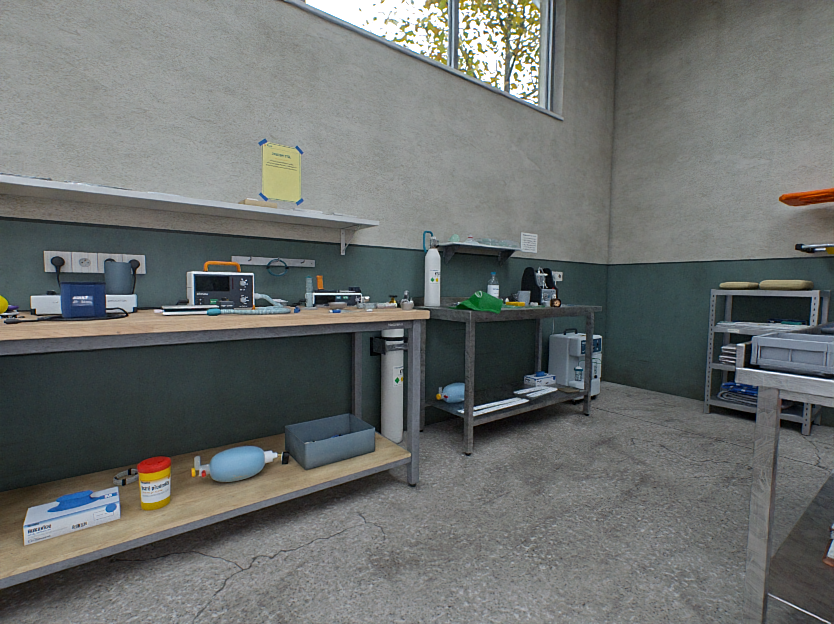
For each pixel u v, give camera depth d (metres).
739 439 2.685
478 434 2.726
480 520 1.722
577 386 3.379
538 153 3.466
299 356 2.298
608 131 4.113
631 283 4.069
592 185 3.994
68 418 1.707
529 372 3.564
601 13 3.917
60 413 1.690
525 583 1.358
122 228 1.780
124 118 1.762
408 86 2.634
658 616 1.227
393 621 1.198
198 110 1.929
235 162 2.039
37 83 1.592
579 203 3.877
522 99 3.274
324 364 2.393
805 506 1.860
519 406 2.686
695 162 3.590
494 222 3.190
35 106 1.592
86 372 1.734
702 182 3.552
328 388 2.417
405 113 2.632
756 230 3.262
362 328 1.782
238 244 2.070
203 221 1.968
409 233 2.706
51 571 1.197
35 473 1.654
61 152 1.646
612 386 4.097
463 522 1.706
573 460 2.331
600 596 1.304
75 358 1.709
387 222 2.598
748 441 2.651
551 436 2.704
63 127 1.645
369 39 2.447
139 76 1.785
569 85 3.675
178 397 1.948
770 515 1.021
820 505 1.488
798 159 3.048
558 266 3.732
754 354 1.020
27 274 1.606
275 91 2.136
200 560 1.453
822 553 1.216
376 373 2.613
